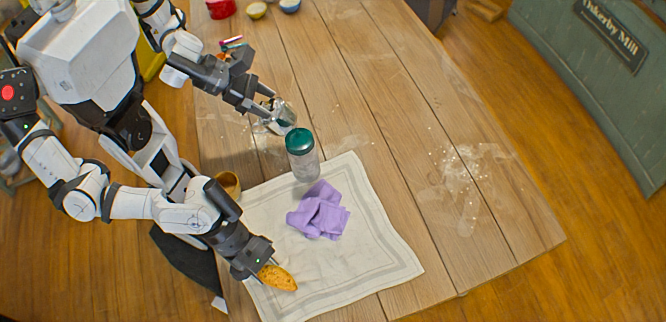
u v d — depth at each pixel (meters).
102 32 0.635
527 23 2.459
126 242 1.800
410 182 1.017
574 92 2.188
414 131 1.113
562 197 1.791
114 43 0.683
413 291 0.847
